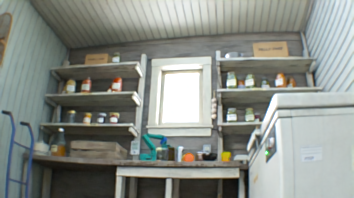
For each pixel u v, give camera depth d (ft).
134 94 8.124
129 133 8.419
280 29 8.993
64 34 9.432
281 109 3.299
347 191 2.712
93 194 8.166
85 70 8.913
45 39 8.729
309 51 8.448
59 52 9.650
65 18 8.618
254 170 5.447
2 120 6.613
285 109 3.290
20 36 7.380
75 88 9.624
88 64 8.776
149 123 8.646
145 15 8.601
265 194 3.940
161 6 8.213
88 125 7.925
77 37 9.624
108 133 8.556
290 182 2.931
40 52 8.469
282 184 2.945
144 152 8.405
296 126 3.151
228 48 9.206
